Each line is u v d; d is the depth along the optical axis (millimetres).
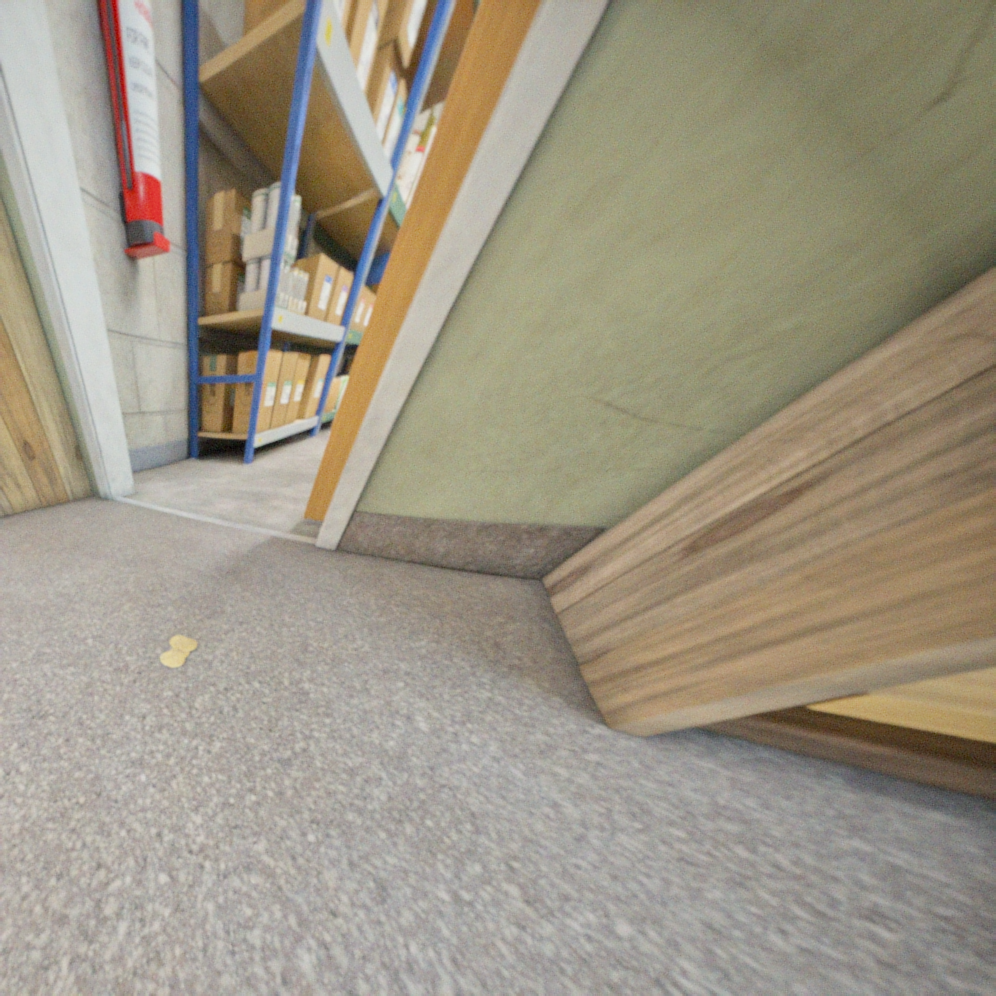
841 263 402
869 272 401
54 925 227
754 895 262
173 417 1639
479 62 511
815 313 415
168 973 209
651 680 353
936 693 278
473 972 217
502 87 509
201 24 1205
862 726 319
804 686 284
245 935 221
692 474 479
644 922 244
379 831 272
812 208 394
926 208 385
